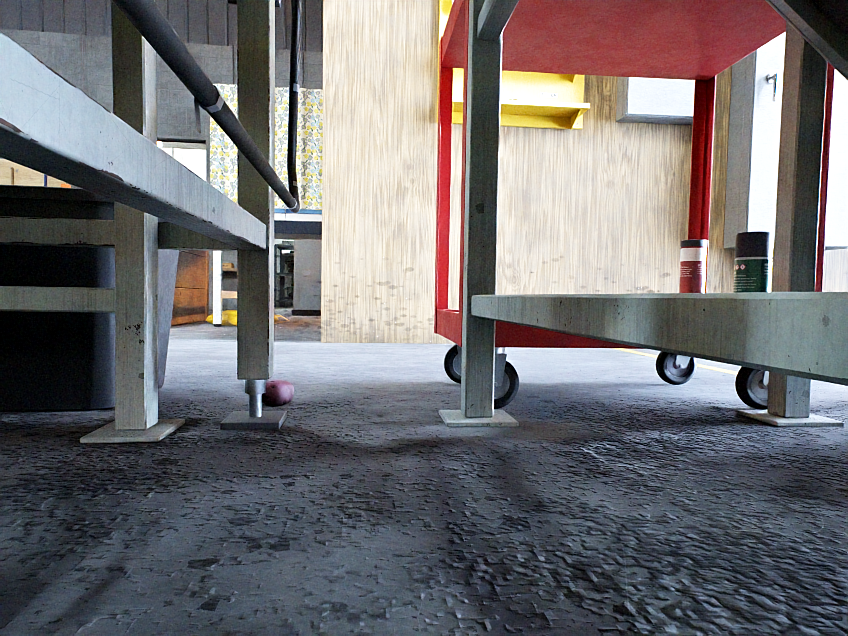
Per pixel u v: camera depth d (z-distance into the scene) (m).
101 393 1.028
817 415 1.061
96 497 0.598
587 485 0.659
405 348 2.339
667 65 1.388
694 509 0.592
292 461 0.732
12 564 0.453
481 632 0.368
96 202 0.985
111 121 0.351
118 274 0.837
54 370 1.010
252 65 0.896
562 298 0.526
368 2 2.514
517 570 0.451
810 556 0.491
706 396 1.293
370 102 2.532
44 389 1.013
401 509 0.574
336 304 2.552
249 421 0.903
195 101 0.395
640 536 0.521
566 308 0.516
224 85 3.504
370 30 2.520
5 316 0.992
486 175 0.960
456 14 1.172
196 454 0.759
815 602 0.417
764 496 0.637
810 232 1.021
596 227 2.657
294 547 0.485
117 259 0.836
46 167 0.329
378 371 1.613
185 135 7.042
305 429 0.906
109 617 0.381
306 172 3.574
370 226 2.553
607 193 2.656
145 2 0.266
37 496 0.600
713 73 1.436
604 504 0.599
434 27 2.547
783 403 1.032
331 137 2.521
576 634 0.368
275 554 0.472
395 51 2.534
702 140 1.489
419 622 0.378
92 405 1.026
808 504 0.616
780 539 0.524
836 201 2.598
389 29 2.528
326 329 2.551
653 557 0.480
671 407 1.151
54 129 0.287
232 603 0.398
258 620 0.378
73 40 6.877
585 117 2.631
